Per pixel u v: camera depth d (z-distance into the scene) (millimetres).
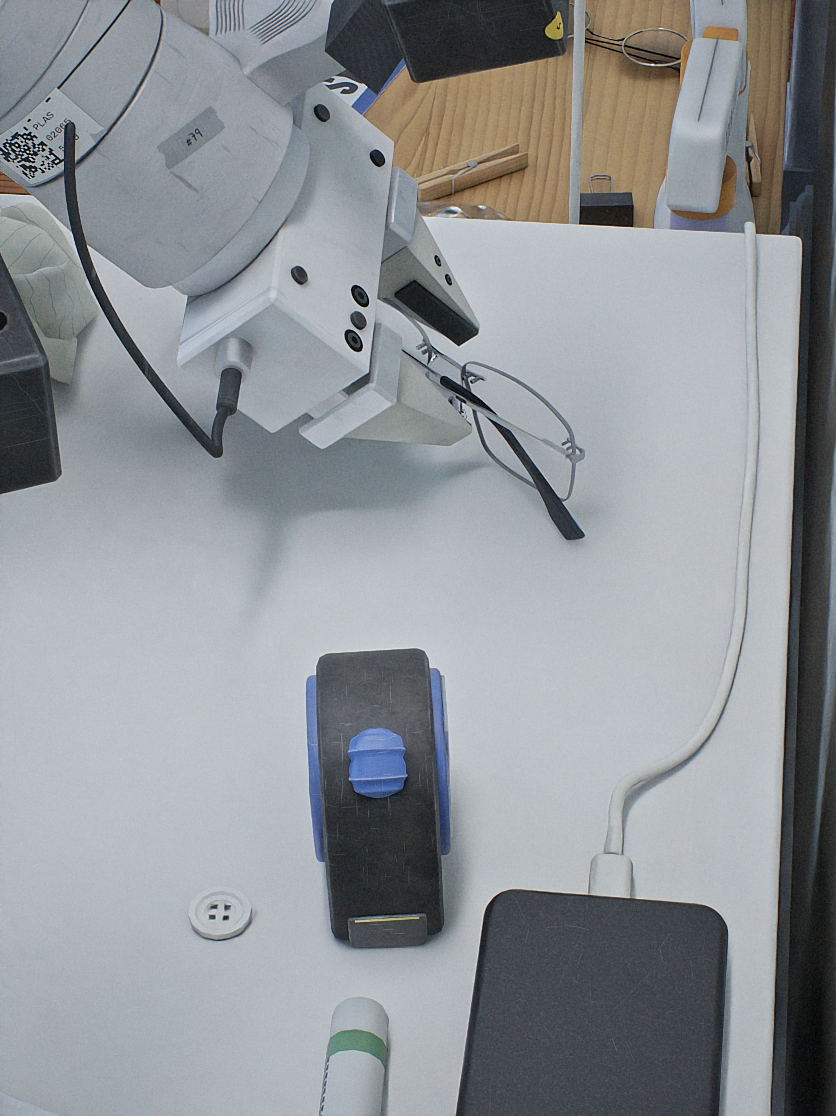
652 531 875
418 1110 709
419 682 733
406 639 841
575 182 1016
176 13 1654
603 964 723
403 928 744
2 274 537
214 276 828
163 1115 710
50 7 770
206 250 813
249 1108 711
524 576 861
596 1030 707
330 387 830
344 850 726
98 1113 711
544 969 723
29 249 916
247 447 912
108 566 870
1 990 742
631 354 944
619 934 731
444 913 759
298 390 832
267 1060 722
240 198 808
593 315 961
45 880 772
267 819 787
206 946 752
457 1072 718
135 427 922
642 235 996
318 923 757
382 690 731
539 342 951
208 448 789
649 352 945
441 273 904
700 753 802
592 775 796
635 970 722
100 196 800
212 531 881
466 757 803
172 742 811
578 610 849
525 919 736
